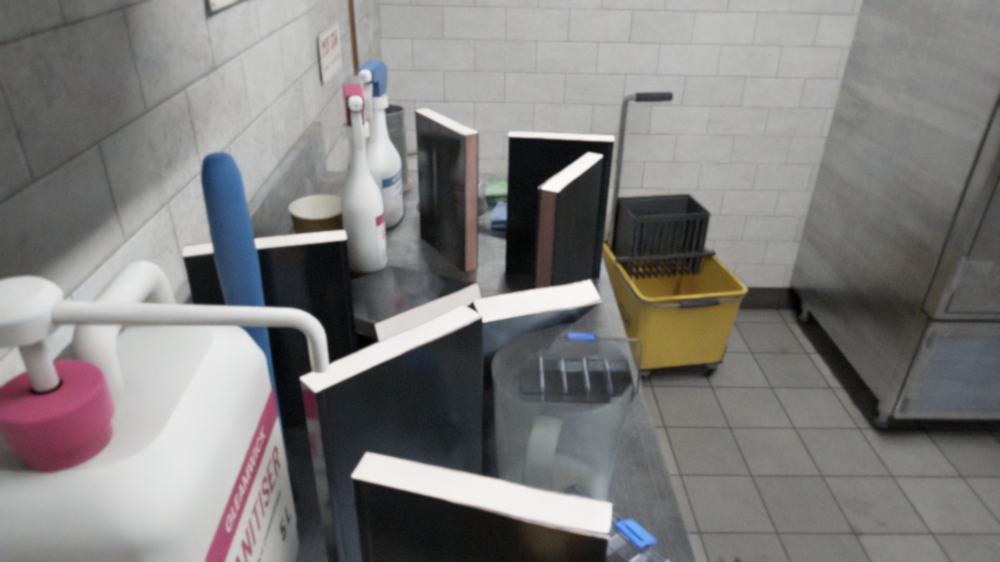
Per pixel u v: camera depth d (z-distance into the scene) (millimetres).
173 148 764
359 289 897
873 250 2076
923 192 1841
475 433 574
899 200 1948
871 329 2082
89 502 336
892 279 1977
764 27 2197
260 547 469
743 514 1802
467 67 2246
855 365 2170
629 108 2319
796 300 2697
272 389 500
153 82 717
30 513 333
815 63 2254
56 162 558
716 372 2344
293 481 653
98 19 615
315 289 651
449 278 865
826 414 2163
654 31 2199
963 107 1690
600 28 2192
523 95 2293
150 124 712
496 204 1255
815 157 2412
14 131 508
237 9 952
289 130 1208
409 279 900
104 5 624
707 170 2431
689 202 2362
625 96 2299
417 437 525
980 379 1895
